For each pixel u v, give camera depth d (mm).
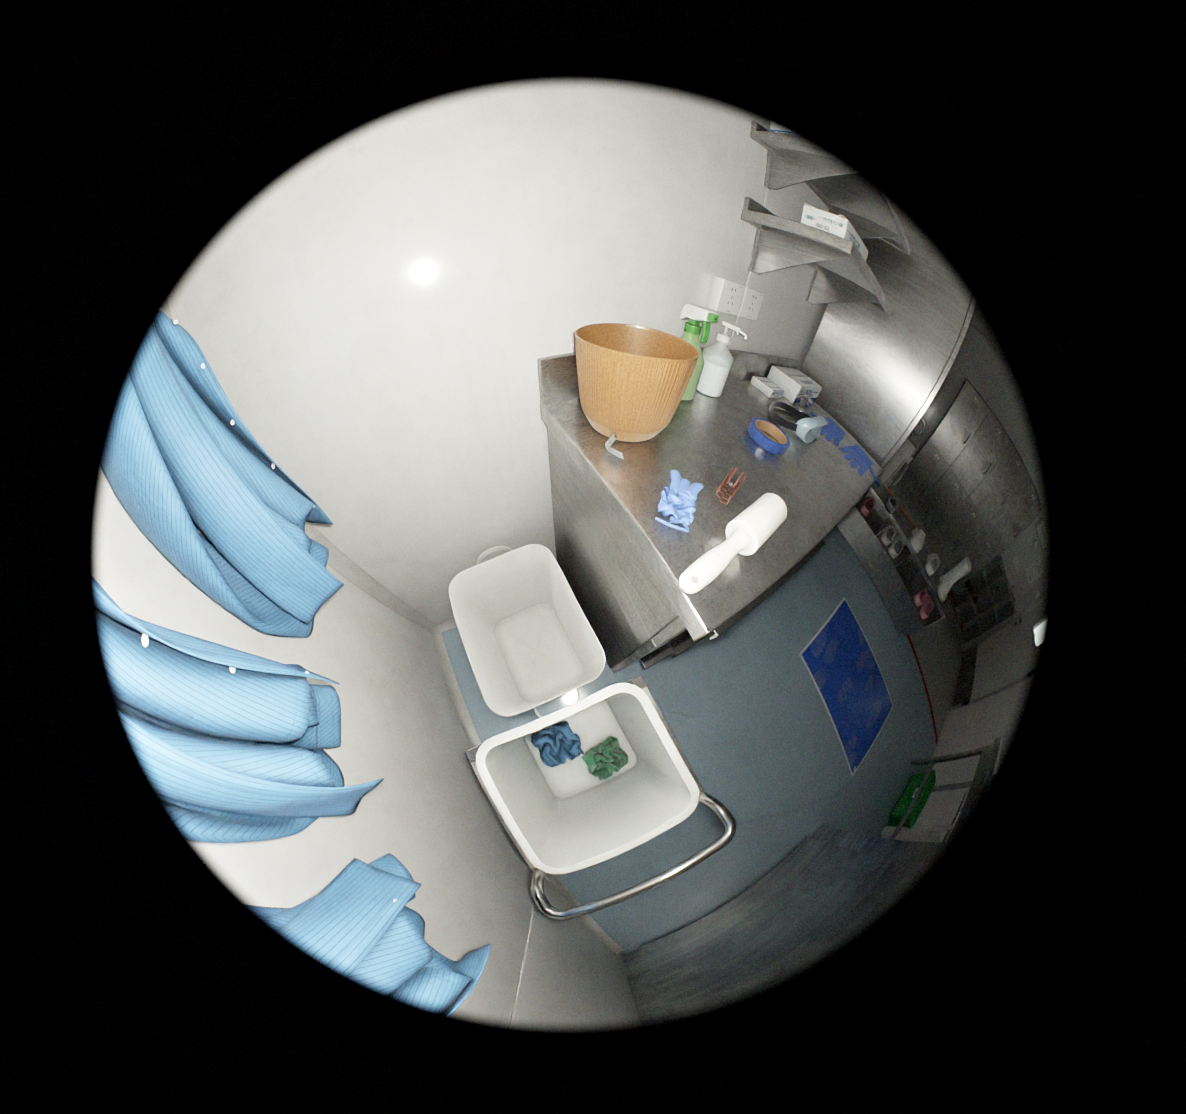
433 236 170
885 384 375
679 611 331
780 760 794
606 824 409
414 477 515
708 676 1024
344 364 263
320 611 427
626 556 449
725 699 970
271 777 73
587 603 867
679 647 486
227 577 167
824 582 1229
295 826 90
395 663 668
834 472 451
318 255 98
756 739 864
